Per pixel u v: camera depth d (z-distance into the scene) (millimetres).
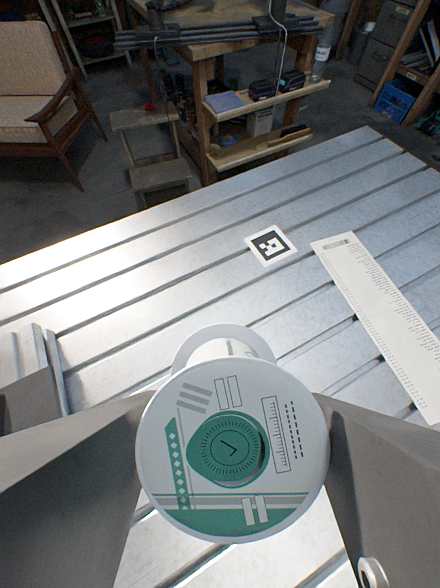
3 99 1581
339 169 443
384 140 480
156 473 62
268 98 1114
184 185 1607
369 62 2199
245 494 63
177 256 361
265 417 62
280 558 206
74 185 1782
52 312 323
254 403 61
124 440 56
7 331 312
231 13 1115
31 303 330
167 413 61
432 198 401
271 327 304
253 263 350
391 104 2014
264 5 1154
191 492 63
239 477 64
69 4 2375
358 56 2497
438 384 266
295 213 394
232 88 1623
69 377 282
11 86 1580
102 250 375
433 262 342
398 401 260
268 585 199
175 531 216
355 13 2318
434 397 260
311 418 62
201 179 1770
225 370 61
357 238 365
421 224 375
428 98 1842
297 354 298
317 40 1165
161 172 1437
